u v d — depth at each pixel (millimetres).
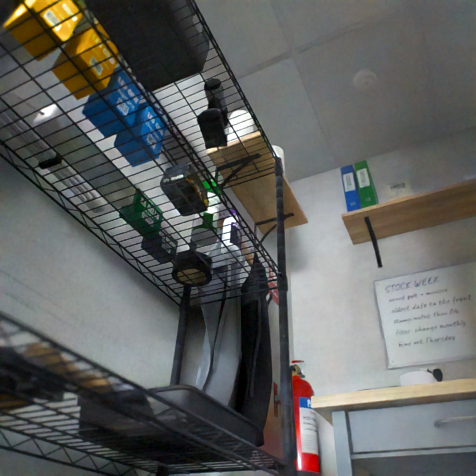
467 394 1177
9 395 522
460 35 2093
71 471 780
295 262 2503
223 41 2153
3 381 525
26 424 656
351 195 2269
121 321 1011
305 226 2636
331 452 1811
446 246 2140
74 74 694
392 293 2106
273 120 2525
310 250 2507
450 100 2383
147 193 1260
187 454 803
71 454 789
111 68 743
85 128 1069
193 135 1680
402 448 1198
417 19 2045
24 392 549
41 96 954
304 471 1495
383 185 2556
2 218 781
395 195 2231
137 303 1084
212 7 2023
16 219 809
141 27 1096
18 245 798
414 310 2007
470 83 2297
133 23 1089
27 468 704
